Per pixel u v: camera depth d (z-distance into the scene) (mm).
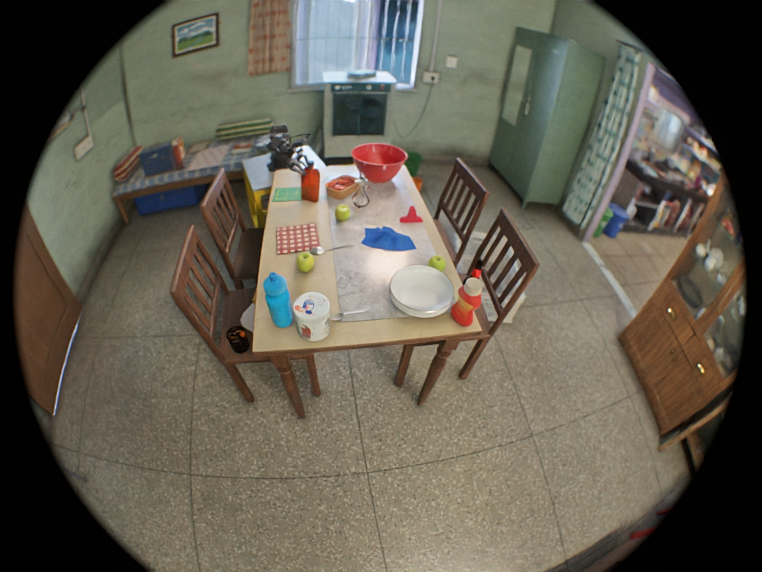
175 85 2270
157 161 2268
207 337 1147
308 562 1064
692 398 1223
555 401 1711
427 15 2226
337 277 1219
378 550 1140
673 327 1463
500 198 3192
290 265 1247
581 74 1953
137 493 1103
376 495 1339
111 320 1821
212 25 1897
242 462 1375
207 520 1120
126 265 2197
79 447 1147
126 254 2286
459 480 1403
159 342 1772
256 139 2814
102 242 2207
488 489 1365
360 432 1561
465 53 2582
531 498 1313
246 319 1363
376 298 1165
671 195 3046
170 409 1494
